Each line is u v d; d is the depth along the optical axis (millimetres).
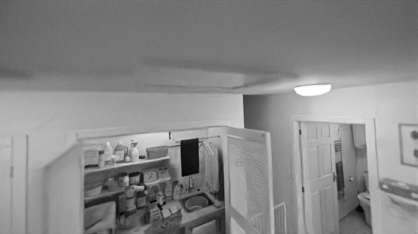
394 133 1448
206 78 930
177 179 2542
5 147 1116
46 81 854
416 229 1343
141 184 2119
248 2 263
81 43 397
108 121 1406
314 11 294
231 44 436
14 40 369
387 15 317
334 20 329
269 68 730
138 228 1800
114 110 1432
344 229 2851
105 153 2023
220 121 1928
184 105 1741
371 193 1579
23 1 243
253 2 263
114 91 1385
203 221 2016
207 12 286
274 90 1786
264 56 551
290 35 392
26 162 1150
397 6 288
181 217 1951
